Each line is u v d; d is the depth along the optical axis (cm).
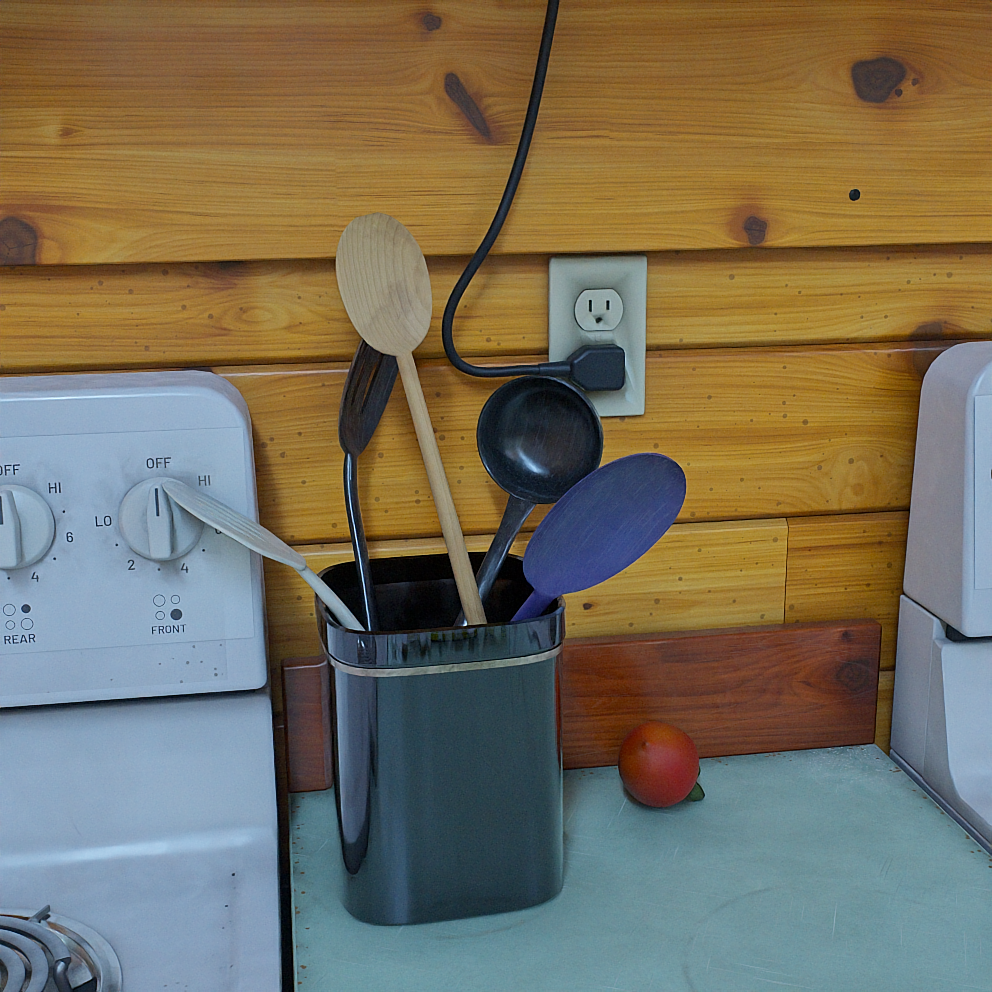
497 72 86.7
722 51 88.7
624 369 92.5
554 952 76.8
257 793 86.0
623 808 93.6
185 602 81.8
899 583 102.7
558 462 89.9
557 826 81.2
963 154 93.0
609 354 91.8
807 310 96.2
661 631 100.5
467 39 85.9
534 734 78.3
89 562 80.7
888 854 87.0
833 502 100.2
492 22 85.9
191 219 85.9
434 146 87.2
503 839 79.3
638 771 89.3
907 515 101.7
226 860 84.7
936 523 93.5
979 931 78.3
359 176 86.9
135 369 90.2
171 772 85.2
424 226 88.3
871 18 89.7
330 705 78.8
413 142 86.9
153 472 80.8
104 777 84.6
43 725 84.2
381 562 88.3
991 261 97.5
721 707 100.4
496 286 92.2
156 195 85.2
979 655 93.8
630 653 98.1
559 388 88.0
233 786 85.8
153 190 85.1
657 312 94.4
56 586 80.5
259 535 78.3
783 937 78.0
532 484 89.7
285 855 100.1
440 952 77.0
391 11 84.7
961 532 90.1
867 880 84.0
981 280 97.7
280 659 96.2
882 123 91.6
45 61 82.2
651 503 76.7
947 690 93.3
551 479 89.8
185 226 85.9
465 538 96.6
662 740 89.4
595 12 86.8
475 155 87.8
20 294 87.3
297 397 91.8
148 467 80.7
